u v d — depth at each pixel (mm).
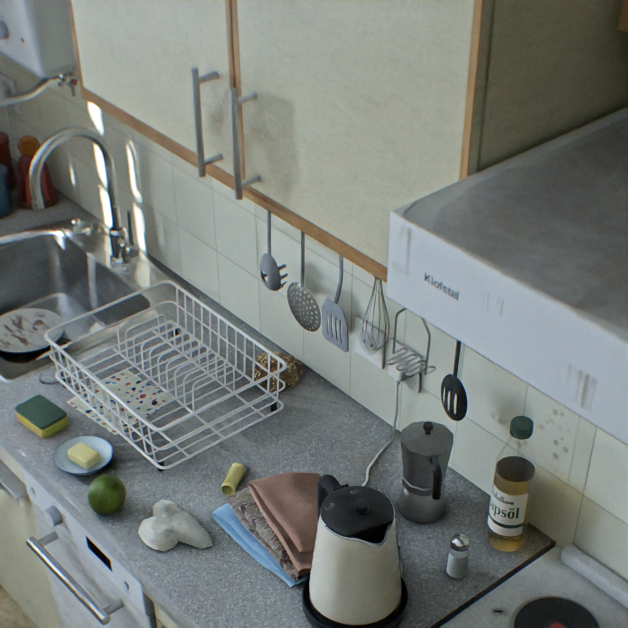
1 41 2515
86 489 2208
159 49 1797
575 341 1184
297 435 2328
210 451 2291
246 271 2520
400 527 2133
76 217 2965
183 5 1696
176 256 2734
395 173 1497
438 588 2021
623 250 1257
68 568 2478
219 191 2461
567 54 1403
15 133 3125
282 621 1964
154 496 2194
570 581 2031
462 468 2228
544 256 1248
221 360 2515
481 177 1380
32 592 2844
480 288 1260
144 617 2233
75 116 2815
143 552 2085
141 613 2236
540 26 1344
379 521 1828
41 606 2836
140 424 2189
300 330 2457
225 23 1636
